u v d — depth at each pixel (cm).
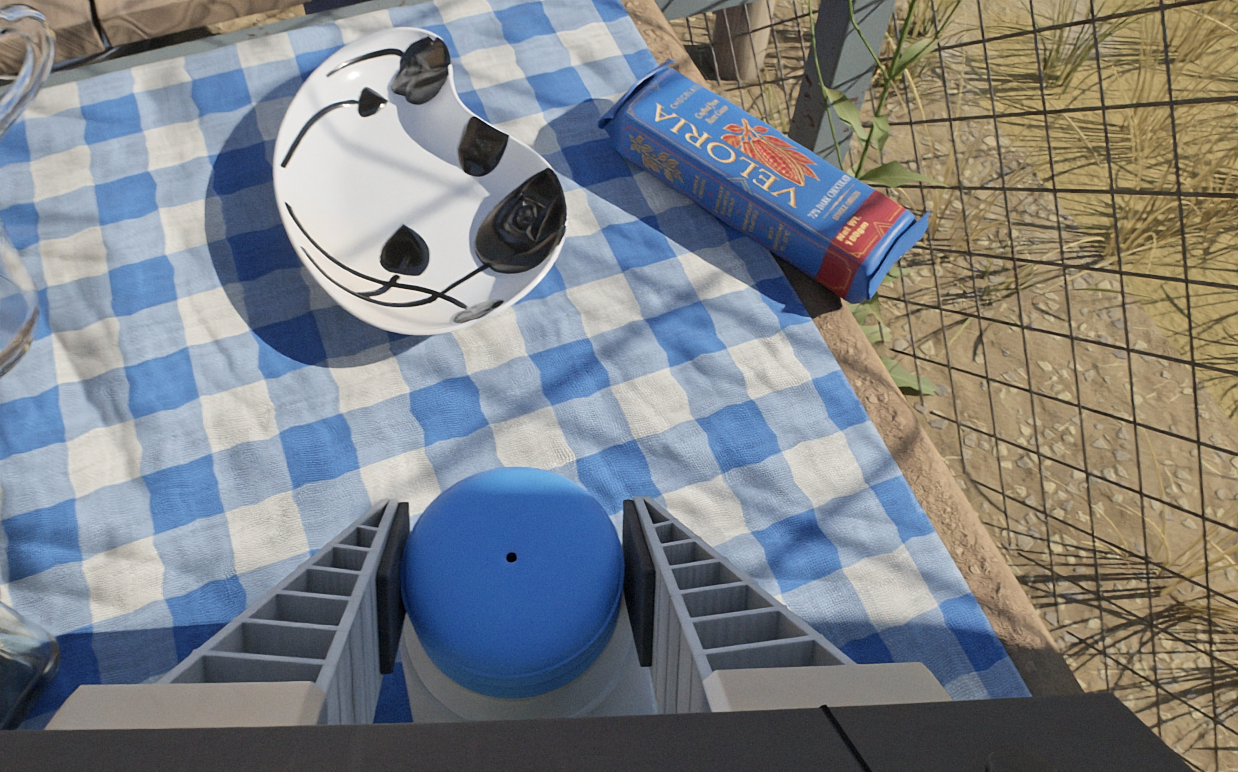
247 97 37.0
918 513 29.6
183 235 33.5
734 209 34.0
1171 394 115.8
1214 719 80.5
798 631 13.3
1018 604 28.5
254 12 71.4
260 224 33.9
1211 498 108.9
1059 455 110.7
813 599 28.0
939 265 124.0
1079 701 9.7
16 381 30.2
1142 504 81.4
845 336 32.9
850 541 29.0
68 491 28.4
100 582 27.1
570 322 32.5
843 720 9.3
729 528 29.0
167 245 33.2
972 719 9.3
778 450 30.4
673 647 13.9
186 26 70.2
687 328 32.6
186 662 11.8
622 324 32.6
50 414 29.7
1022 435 111.8
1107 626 100.5
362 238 33.1
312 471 29.2
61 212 33.7
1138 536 106.0
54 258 32.7
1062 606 101.4
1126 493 108.7
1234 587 103.5
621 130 35.1
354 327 31.9
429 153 35.3
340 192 34.1
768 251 34.5
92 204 34.0
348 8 72.9
